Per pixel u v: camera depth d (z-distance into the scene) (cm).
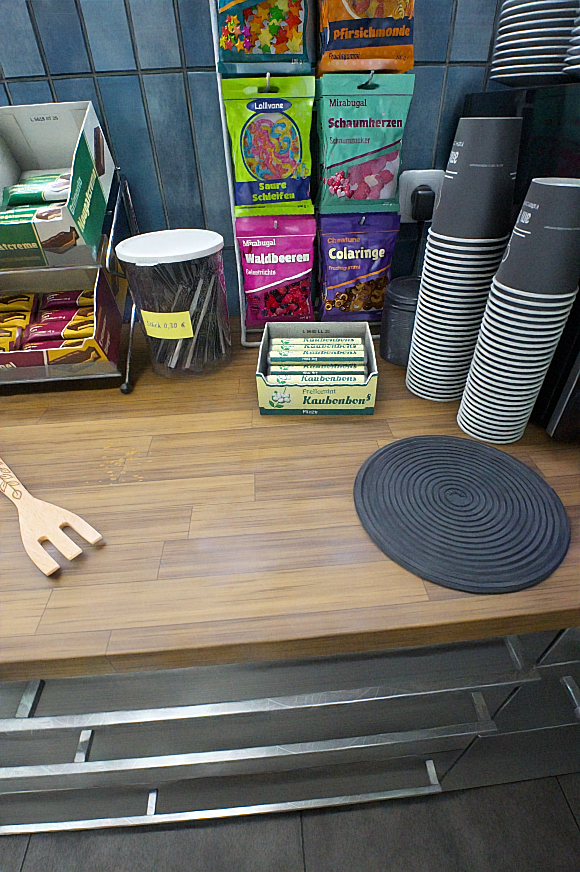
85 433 52.6
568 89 40.2
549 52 48.1
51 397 59.8
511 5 49.3
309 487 44.0
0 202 56.7
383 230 63.1
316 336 61.9
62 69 57.2
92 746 49.0
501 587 33.6
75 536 39.6
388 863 81.9
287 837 85.6
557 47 46.9
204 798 69.8
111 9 53.8
